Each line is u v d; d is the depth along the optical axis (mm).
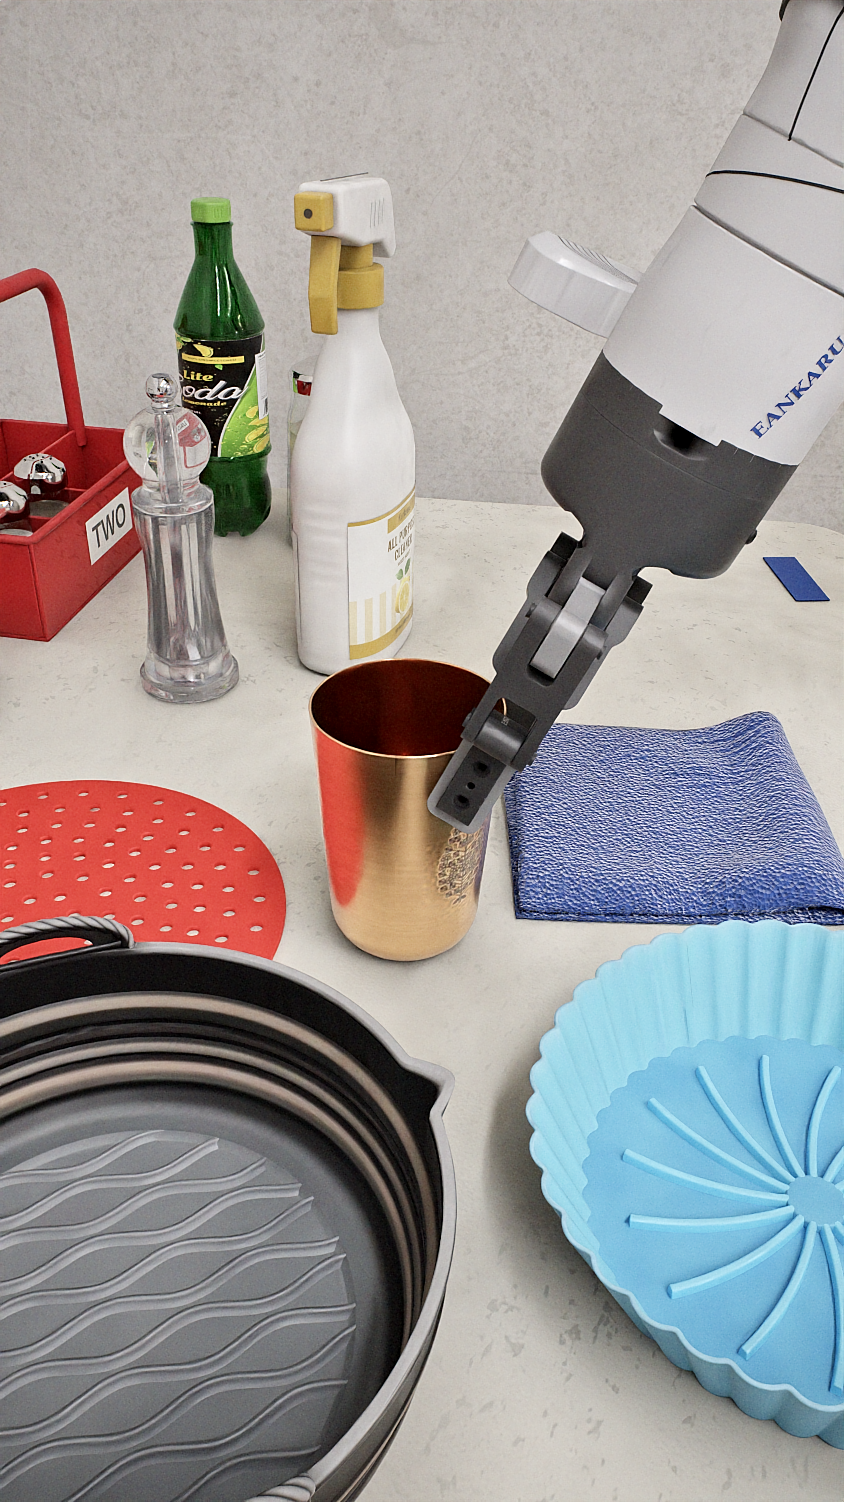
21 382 1092
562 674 374
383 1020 481
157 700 694
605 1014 443
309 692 706
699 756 637
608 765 633
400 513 694
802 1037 474
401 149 946
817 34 325
